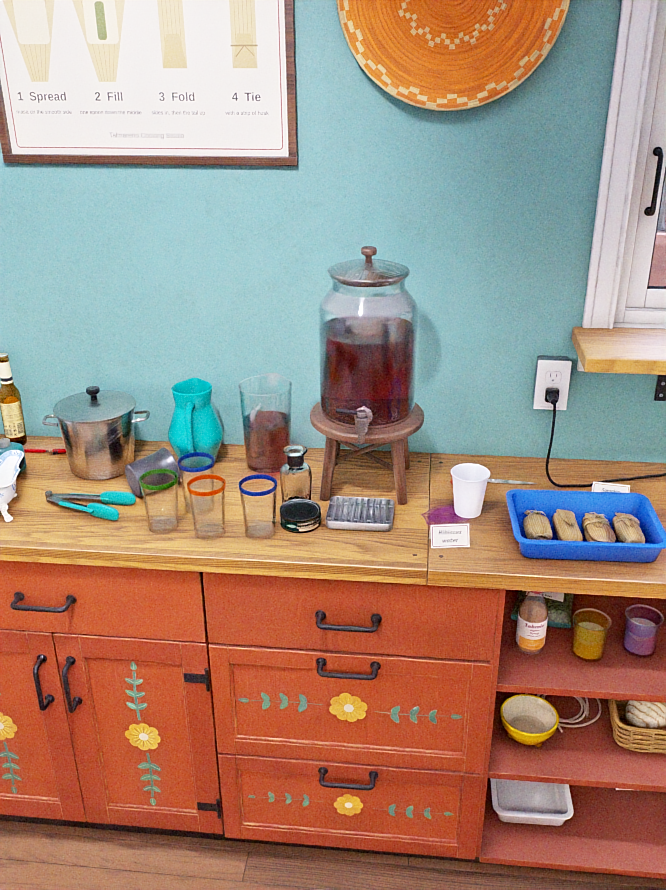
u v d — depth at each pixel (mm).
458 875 2034
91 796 2010
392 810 1937
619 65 1654
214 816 1995
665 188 6016
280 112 1769
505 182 1783
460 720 1804
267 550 1682
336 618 1714
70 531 1749
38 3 1730
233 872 2045
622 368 1720
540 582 1606
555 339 1915
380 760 1865
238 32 1713
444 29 1665
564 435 2011
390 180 1806
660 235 5862
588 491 1788
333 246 1879
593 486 1839
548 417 1996
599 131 1722
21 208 1917
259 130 1789
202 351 2018
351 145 1784
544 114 1719
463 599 1662
